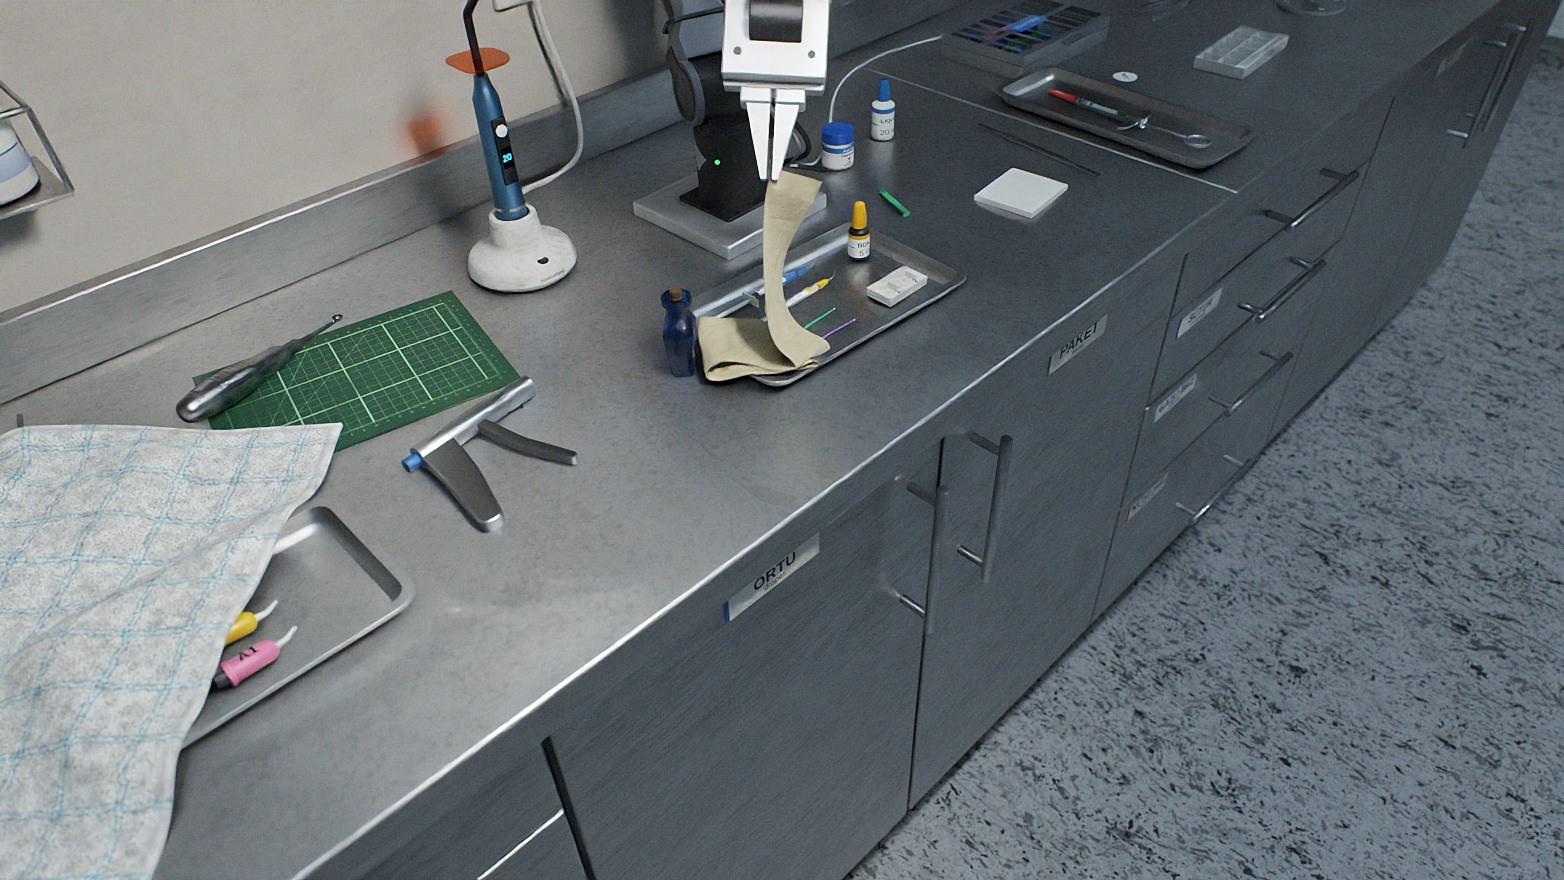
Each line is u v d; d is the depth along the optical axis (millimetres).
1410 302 2519
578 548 743
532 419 856
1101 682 1712
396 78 1032
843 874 1335
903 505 966
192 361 934
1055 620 1492
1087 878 1462
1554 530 1937
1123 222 1072
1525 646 1740
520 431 845
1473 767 1574
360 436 842
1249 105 1280
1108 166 1168
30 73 820
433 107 1074
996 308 959
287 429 846
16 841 580
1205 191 1117
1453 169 2019
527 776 735
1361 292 1937
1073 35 1394
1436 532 1943
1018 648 1426
